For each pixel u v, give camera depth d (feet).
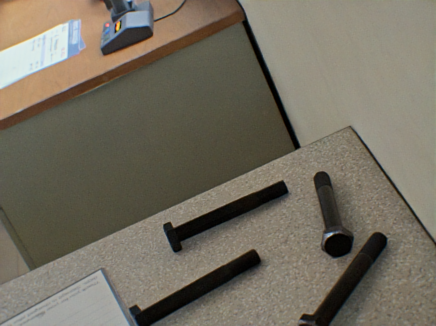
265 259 3.988
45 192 8.131
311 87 5.546
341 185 4.201
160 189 8.296
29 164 8.015
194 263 4.141
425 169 3.270
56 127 7.934
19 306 4.359
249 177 4.508
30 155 7.987
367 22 3.126
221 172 8.331
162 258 4.254
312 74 5.220
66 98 7.821
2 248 11.566
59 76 8.028
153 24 8.174
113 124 8.006
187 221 4.257
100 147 8.062
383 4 2.783
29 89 8.040
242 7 7.885
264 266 3.955
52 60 8.328
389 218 3.908
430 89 2.679
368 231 3.892
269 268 3.933
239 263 3.929
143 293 4.105
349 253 3.828
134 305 3.877
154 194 8.304
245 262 3.936
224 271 3.917
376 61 3.271
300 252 3.942
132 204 8.305
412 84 2.878
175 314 3.919
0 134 7.878
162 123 8.074
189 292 3.886
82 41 8.431
